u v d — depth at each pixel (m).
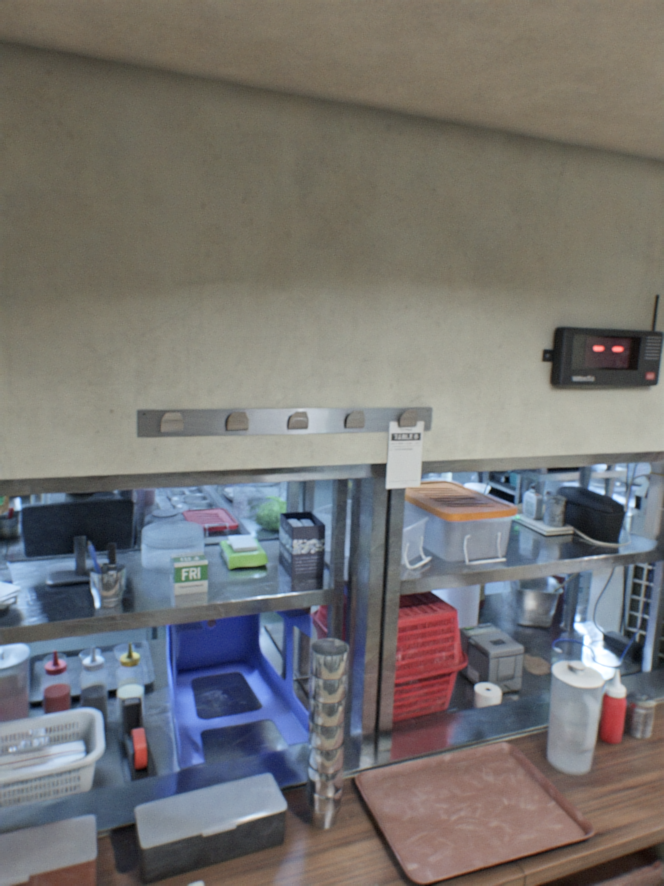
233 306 1.155
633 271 1.480
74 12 0.868
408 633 1.664
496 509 1.742
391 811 1.308
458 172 1.276
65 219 1.033
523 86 1.062
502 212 1.328
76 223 1.040
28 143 0.997
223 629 1.978
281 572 1.607
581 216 1.402
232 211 1.127
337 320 1.232
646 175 1.450
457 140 1.264
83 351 1.075
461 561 1.735
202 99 1.080
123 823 1.239
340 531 1.500
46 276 1.036
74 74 1.005
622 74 1.002
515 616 2.358
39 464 1.078
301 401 1.232
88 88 1.015
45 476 1.084
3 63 0.969
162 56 0.997
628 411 1.544
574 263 1.415
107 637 2.918
